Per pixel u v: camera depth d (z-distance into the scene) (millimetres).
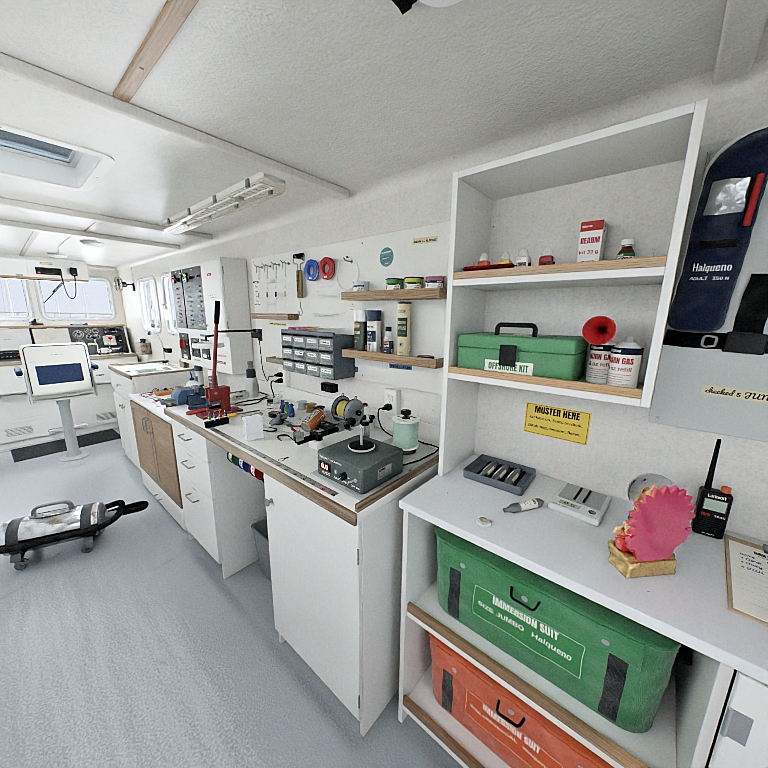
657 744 766
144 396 2553
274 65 742
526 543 820
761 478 825
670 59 712
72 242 2712
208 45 688
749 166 715
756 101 739
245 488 1848
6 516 2366
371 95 841
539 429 1156
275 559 1345
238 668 1375
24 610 1629
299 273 1807
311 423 1540
